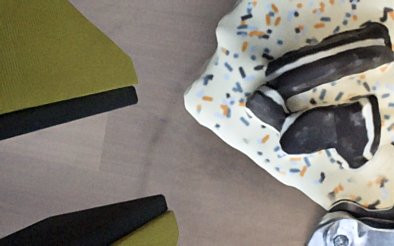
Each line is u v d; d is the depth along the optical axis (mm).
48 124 66
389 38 215
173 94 267
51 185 275
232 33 222
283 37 220
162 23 267
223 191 265
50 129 274
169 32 267
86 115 72
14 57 61
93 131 272
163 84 267
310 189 222
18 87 61
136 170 270
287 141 215
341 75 211
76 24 72
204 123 225
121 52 79
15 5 63
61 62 68
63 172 274
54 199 275
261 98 210
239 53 220
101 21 270
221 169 265
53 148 274
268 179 262
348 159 215
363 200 217
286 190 262
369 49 207
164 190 268
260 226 263
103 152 271
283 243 262
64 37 69
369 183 215
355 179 216
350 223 205
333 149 218
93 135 272
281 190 262
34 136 275
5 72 60
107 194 271
